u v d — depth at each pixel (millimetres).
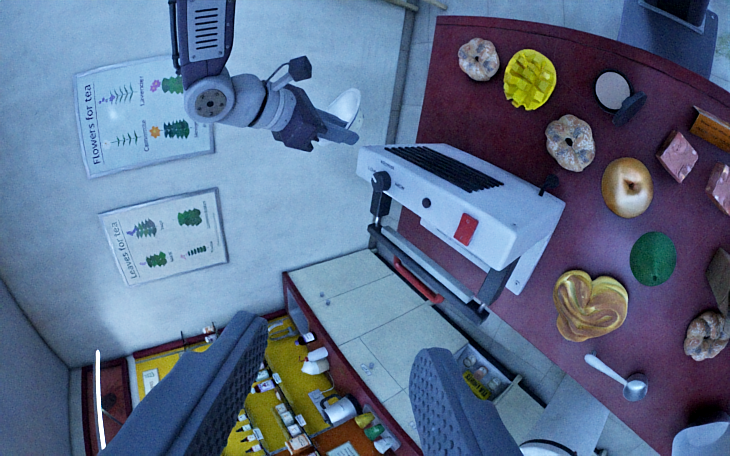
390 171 410
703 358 146
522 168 447
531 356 1353
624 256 305
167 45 895
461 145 551
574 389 861
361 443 1359
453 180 360
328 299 1871
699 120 137
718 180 130
